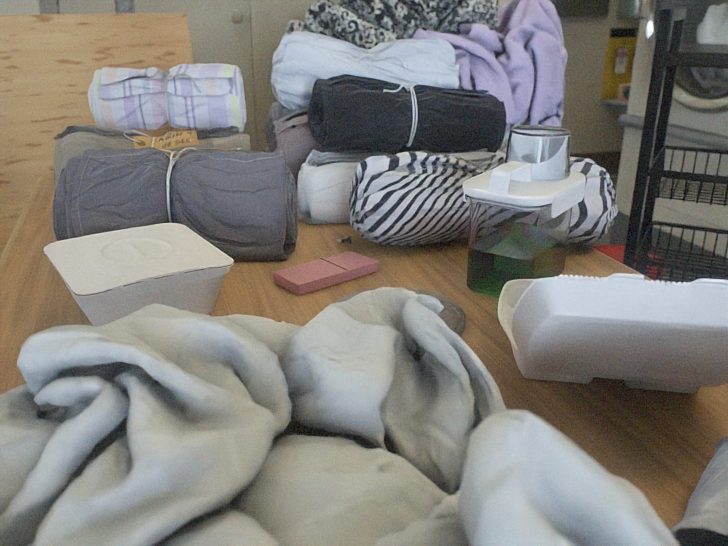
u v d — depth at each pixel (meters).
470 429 0.440
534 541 0.253
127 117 1.270
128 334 0.402
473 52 1.803
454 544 0.312
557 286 0.469
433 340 0.449
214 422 0.371
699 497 0.413
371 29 1.799
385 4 1.950
